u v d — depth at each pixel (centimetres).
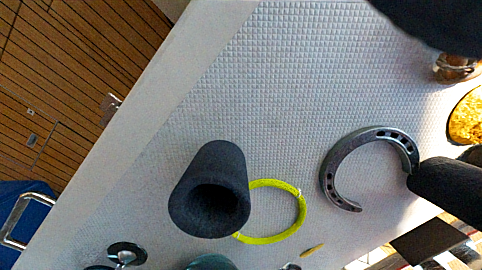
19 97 67.5
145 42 62.3
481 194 13.9
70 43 61.0
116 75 66.4
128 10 58.1
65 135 75.3
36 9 56.4
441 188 16.3
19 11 56.3
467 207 14.5
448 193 15.8
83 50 62.1
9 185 80.4
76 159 80.6
